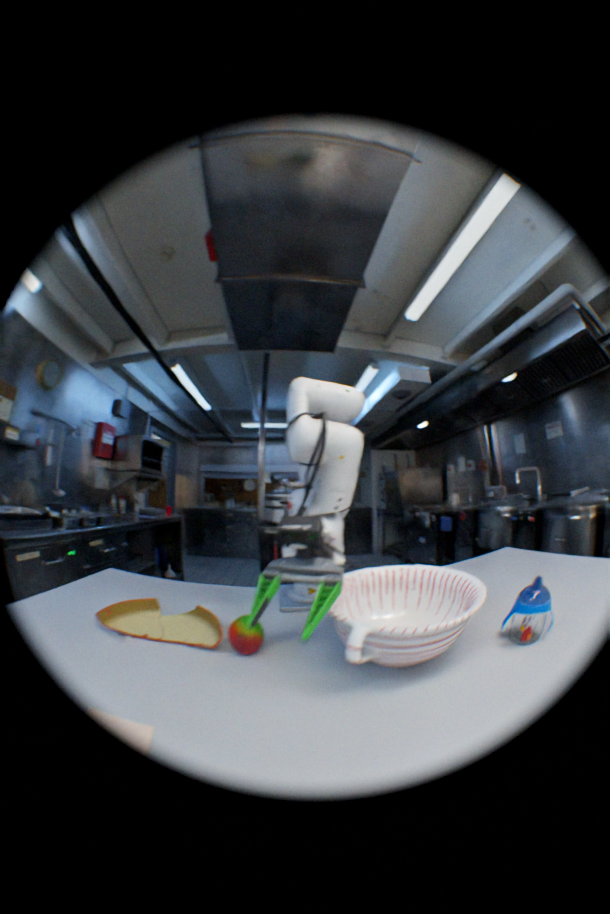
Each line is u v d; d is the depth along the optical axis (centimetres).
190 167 33.3
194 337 161.8
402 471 354.0
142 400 248.4
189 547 379.7
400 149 24.6
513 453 218.7
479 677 19.8
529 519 129.0
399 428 326.5
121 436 189.9
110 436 179.4
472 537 199.1
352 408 51.1
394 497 401.7
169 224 67.1
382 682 25.2
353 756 11.0
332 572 34.2
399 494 350.1
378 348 180.2
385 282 125.5
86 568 86.0
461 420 277.5
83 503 140.6
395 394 218.4
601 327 63.6
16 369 58.5
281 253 75.5
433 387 221.6
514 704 10.8
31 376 74.8
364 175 38.1
